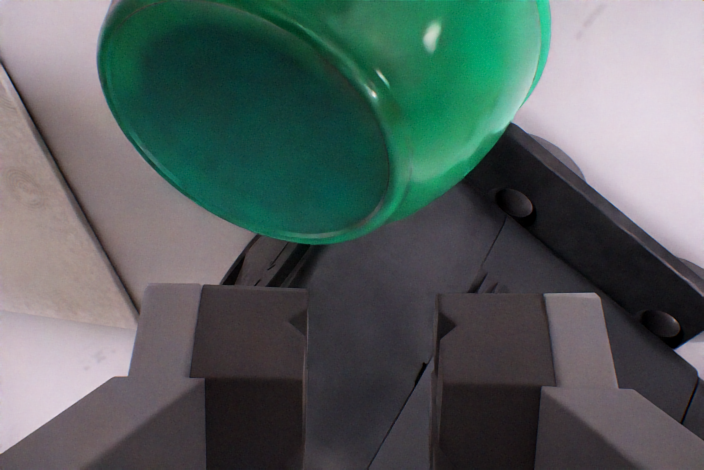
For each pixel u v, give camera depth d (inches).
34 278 15.41
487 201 11.75
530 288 11.61
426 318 11.14
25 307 15.82
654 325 12.09
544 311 6.54
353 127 9.24
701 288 11.79
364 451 10.66
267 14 8.86
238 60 9.26
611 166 11.62
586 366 6.24
